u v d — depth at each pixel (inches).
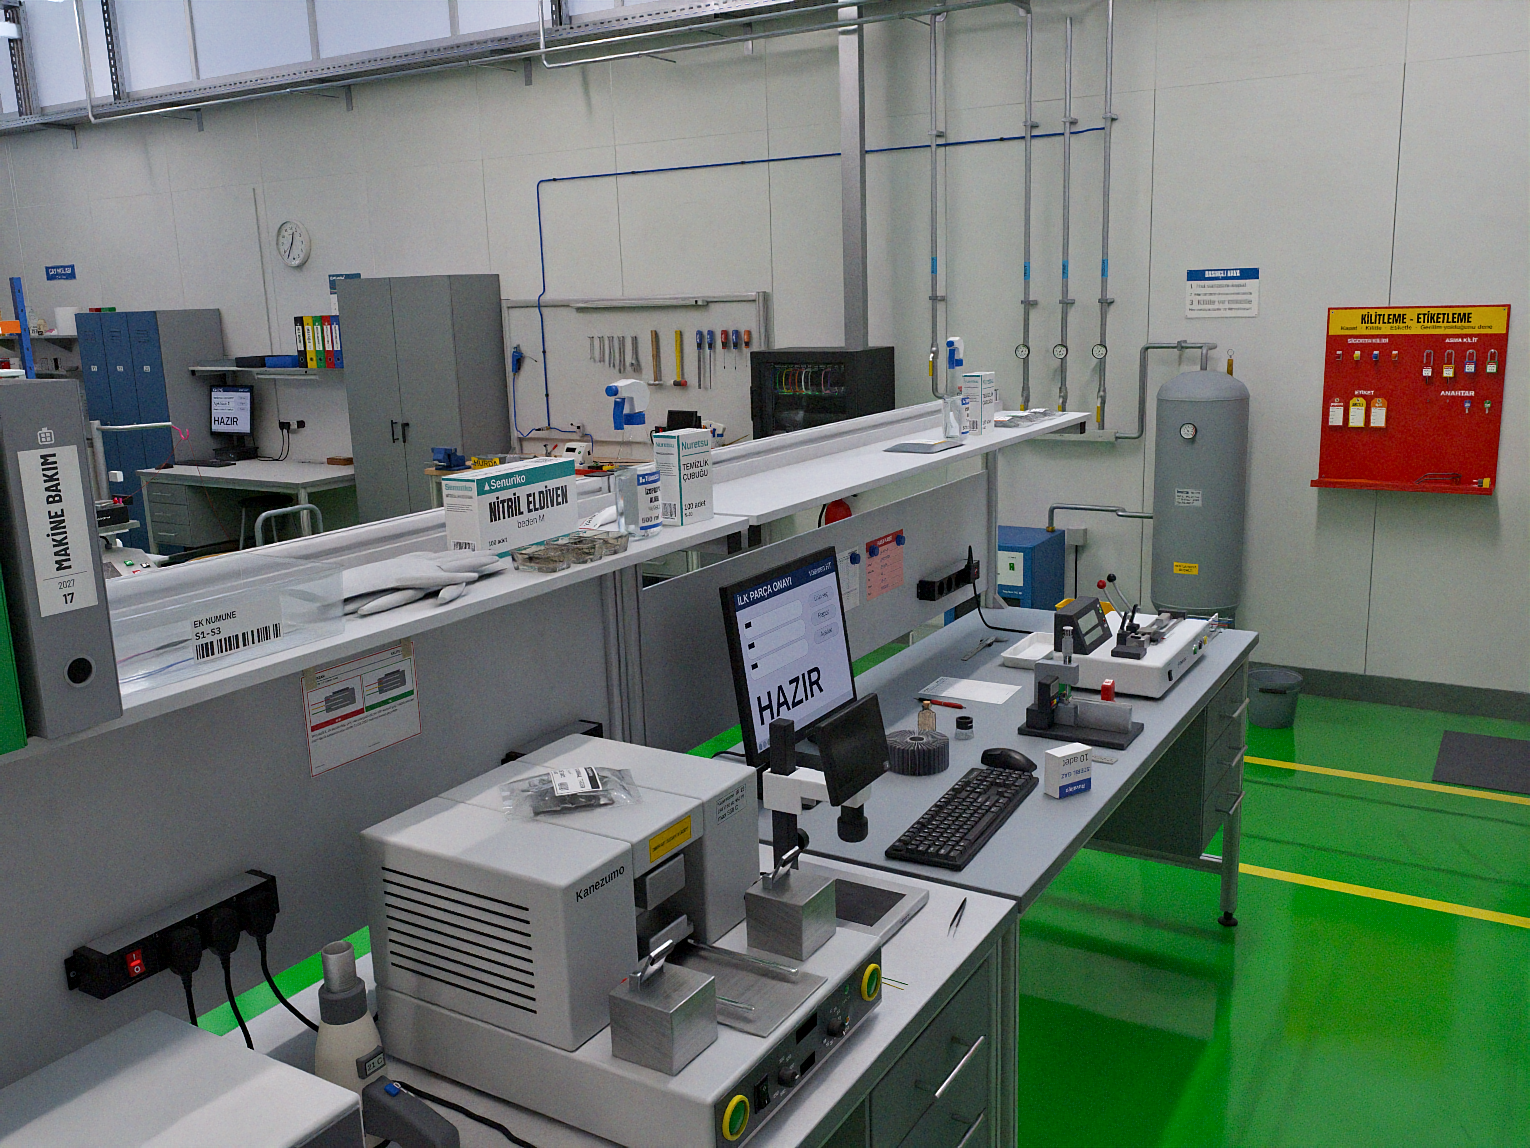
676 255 277.73
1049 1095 118.52
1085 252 232.80
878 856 89.59
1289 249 215.37
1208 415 210.36
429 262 314.70
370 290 303.20
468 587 69.07
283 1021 71.46
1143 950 143.38
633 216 281.48
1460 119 199.36
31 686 46.70
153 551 343.32
